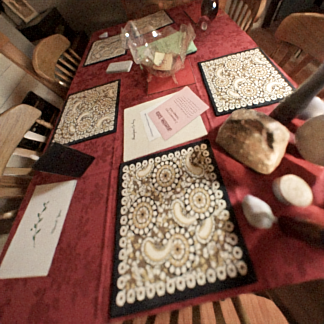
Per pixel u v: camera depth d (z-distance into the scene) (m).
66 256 0.262
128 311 0.207
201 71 0.471
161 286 0.215
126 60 0.613
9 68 0.794
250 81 0.407
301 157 0.278
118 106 0.455
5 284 0.257
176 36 0.600
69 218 0.299
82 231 0.280
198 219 0.252
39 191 0.343
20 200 0.725
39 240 0.285
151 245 0.244
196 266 0.220
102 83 0.551
